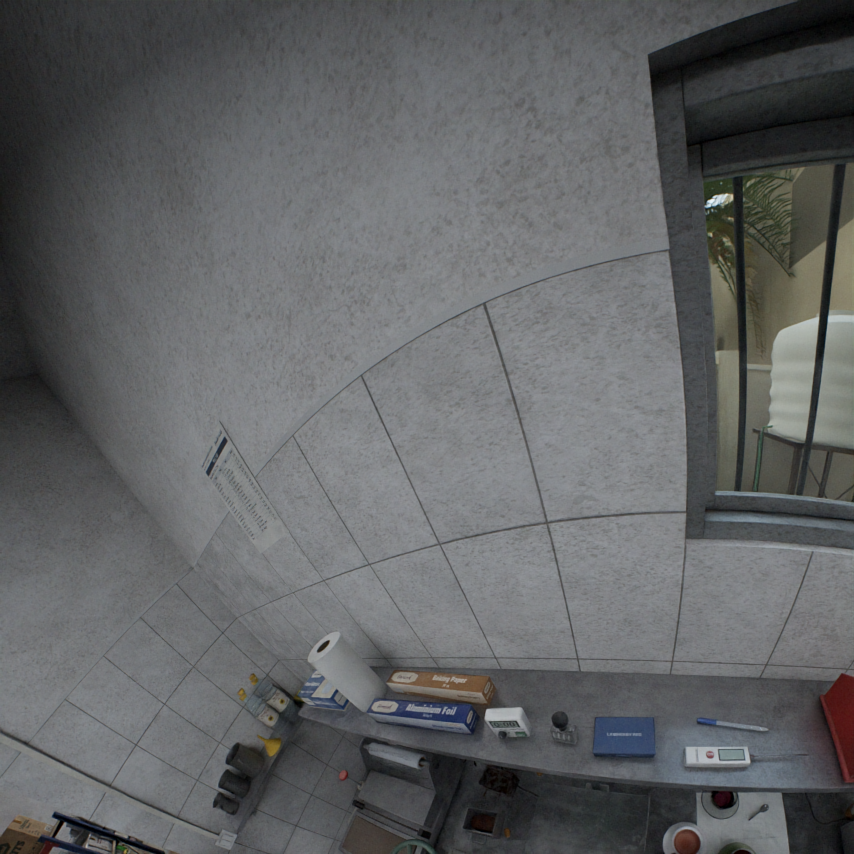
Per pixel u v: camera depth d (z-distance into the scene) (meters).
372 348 0.208
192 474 0.367
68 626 0.305
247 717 0.992
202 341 0.150
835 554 0.265
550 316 0.172
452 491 0.374
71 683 0.322
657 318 0.150
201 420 0.263
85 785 0.339
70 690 0.319
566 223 0.092
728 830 0.755
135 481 0.374
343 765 1.523
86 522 0.300
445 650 0.707
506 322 0.182
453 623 0.618
